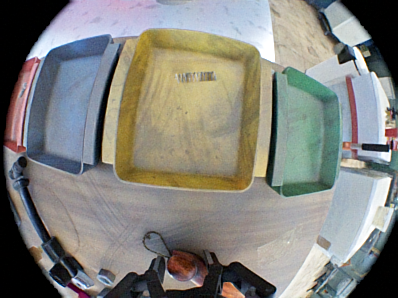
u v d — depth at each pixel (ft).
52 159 0.315
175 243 0.487
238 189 0.378
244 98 0.449
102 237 0.432
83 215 0.411
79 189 0.403
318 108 0.538
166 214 0.471
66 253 0.390
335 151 0.470
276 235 0.570
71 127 0.368
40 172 0.349
